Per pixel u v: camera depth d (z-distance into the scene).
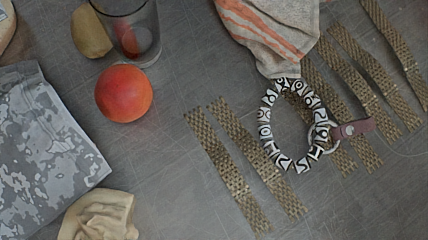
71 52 0.478
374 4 0.497
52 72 0.472
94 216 0.387
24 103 0.401
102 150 0.455
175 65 0.477
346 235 0.441
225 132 0.462
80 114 0.463
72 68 0.474
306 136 0.463
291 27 0.482
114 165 0.452
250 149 0.448
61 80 0.470
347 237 0.441
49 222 0.424
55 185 0.415
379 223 0.444
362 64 0.473
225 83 0.474
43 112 0.400
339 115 0.459
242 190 0.441
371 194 0.451
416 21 0.497
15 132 0.402
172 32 0.485
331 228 0.443
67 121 0.406
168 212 0.443
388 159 0.460
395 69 0.482
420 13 0.499
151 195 0.446
